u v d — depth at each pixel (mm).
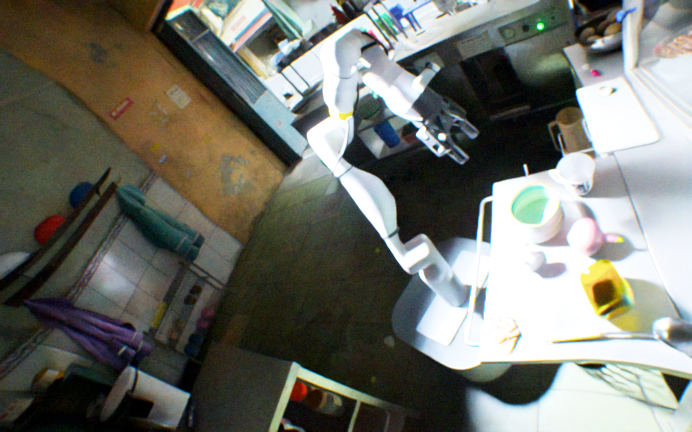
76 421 1696
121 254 2317
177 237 2581
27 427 1461
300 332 1931
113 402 1449
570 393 821
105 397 1750
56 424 1601
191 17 3072
